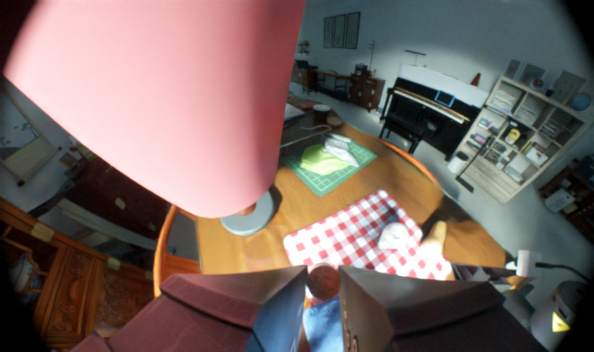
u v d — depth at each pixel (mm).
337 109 3129
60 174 355
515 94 798
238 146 134
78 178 398
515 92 790
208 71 70
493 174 1181
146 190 998
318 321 189
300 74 4607
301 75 4598
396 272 270
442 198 419
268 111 142
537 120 615
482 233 293
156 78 53
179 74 60
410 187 468
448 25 1145
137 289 482
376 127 2525
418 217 378
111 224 461
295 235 358
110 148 64
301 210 422
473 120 1263
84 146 464
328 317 193
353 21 2482
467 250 270
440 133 1823
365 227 366
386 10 1782
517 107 733
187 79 65
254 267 302
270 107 141
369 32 2345
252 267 302
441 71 1607
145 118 63
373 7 1935
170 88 62
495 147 1118
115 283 370
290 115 853
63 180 372
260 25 73
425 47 1630
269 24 77
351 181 500
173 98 67
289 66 140
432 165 1744
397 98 2298
